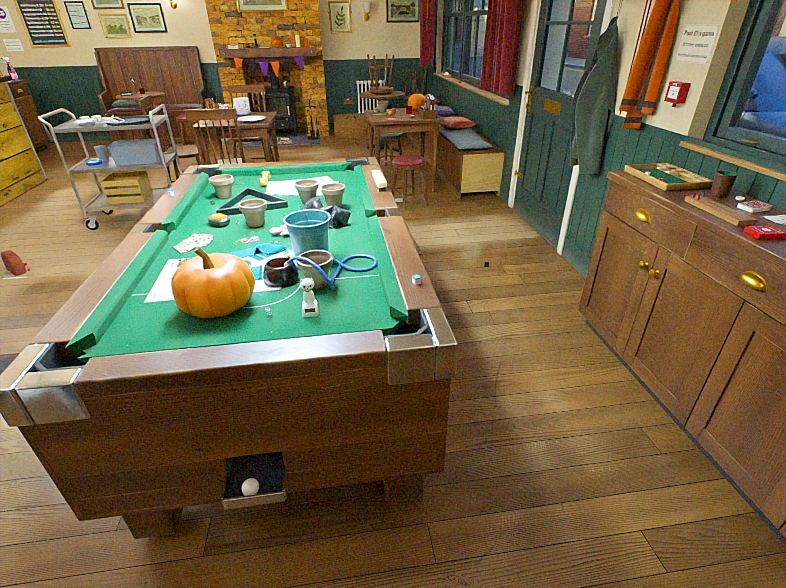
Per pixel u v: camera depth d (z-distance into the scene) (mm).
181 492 1272
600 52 2517
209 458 1218
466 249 3452
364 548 1495
